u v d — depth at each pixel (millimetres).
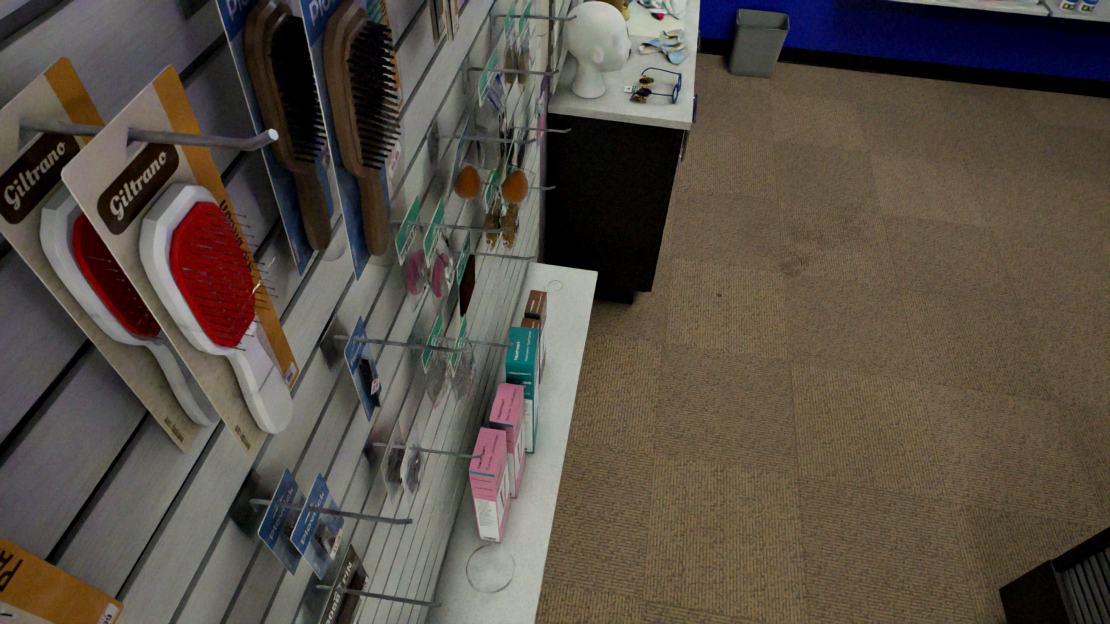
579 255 2581
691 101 2132
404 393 980
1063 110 3857
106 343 353
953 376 2579
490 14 1145
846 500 2224
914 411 2466
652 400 2451
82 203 255
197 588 521
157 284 300
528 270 2029
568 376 1779
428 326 1053
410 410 1023
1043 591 1778
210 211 312
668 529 2133
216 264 327
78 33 341
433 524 1295
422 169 910
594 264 2605
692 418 2407
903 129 3673
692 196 3228
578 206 2393
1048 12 3424
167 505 468
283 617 684
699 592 2009
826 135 3608
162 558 472
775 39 3768
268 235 566
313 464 699
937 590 2044
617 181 2280
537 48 1510
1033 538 2166
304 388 652
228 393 398
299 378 647
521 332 1386
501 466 1292
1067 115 3824
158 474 454
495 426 1302
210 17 438
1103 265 3020
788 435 2377
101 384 391
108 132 260
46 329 348
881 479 2280
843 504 2214
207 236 314
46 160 293
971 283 2913
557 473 1593
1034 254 3051
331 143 453
